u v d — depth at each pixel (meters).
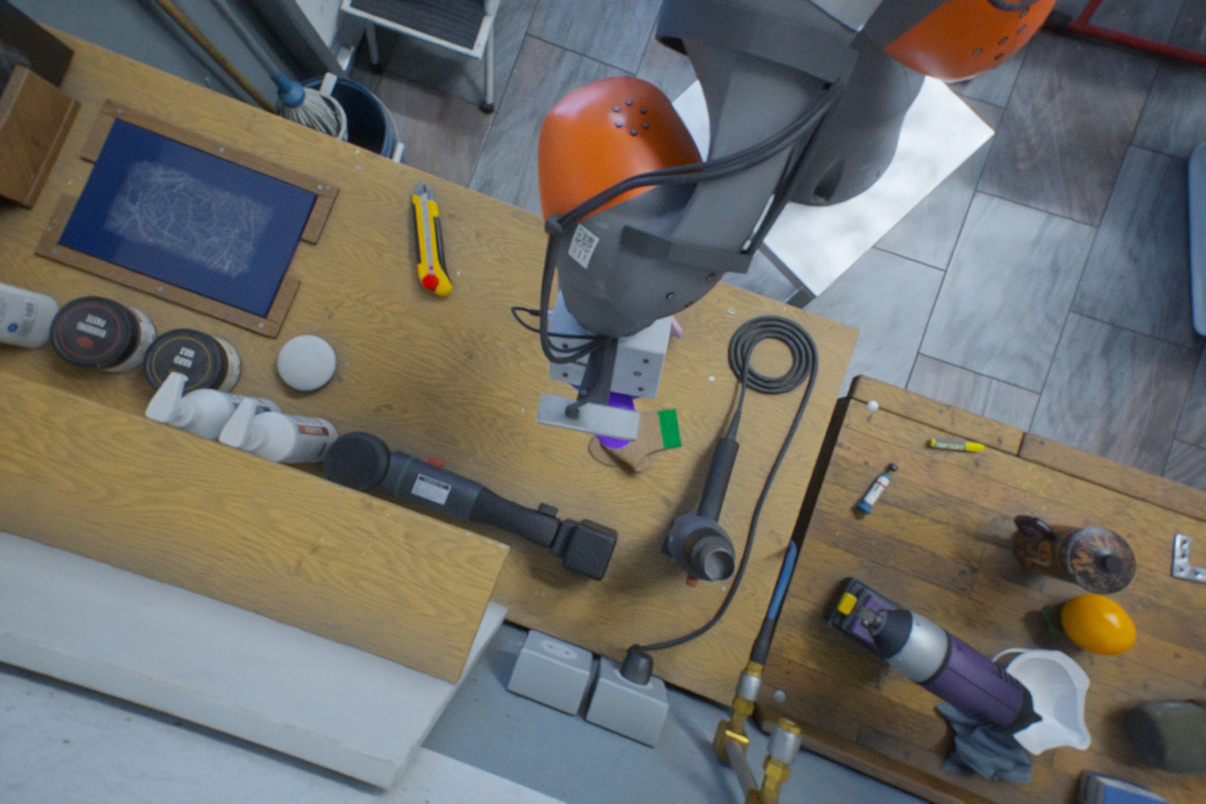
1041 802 1.021
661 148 0.469
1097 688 1.036
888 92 0.858
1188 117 2.013
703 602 0.995
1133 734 1.012
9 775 0.421
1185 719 0.971
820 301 1.958
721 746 0.787
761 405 1.024
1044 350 1.947
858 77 0.843
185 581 0.668
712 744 0.851
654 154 0.467
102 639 0.534
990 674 0.785
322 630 0.664
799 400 1.025
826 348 1.033
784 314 1.038
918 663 0.782
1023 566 1.048
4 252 1.040
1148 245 1.977
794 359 1.027
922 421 1.074
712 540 0.804
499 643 0.922
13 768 0.427
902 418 1.073
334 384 1.024
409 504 1.007
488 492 0.958
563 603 0.994
